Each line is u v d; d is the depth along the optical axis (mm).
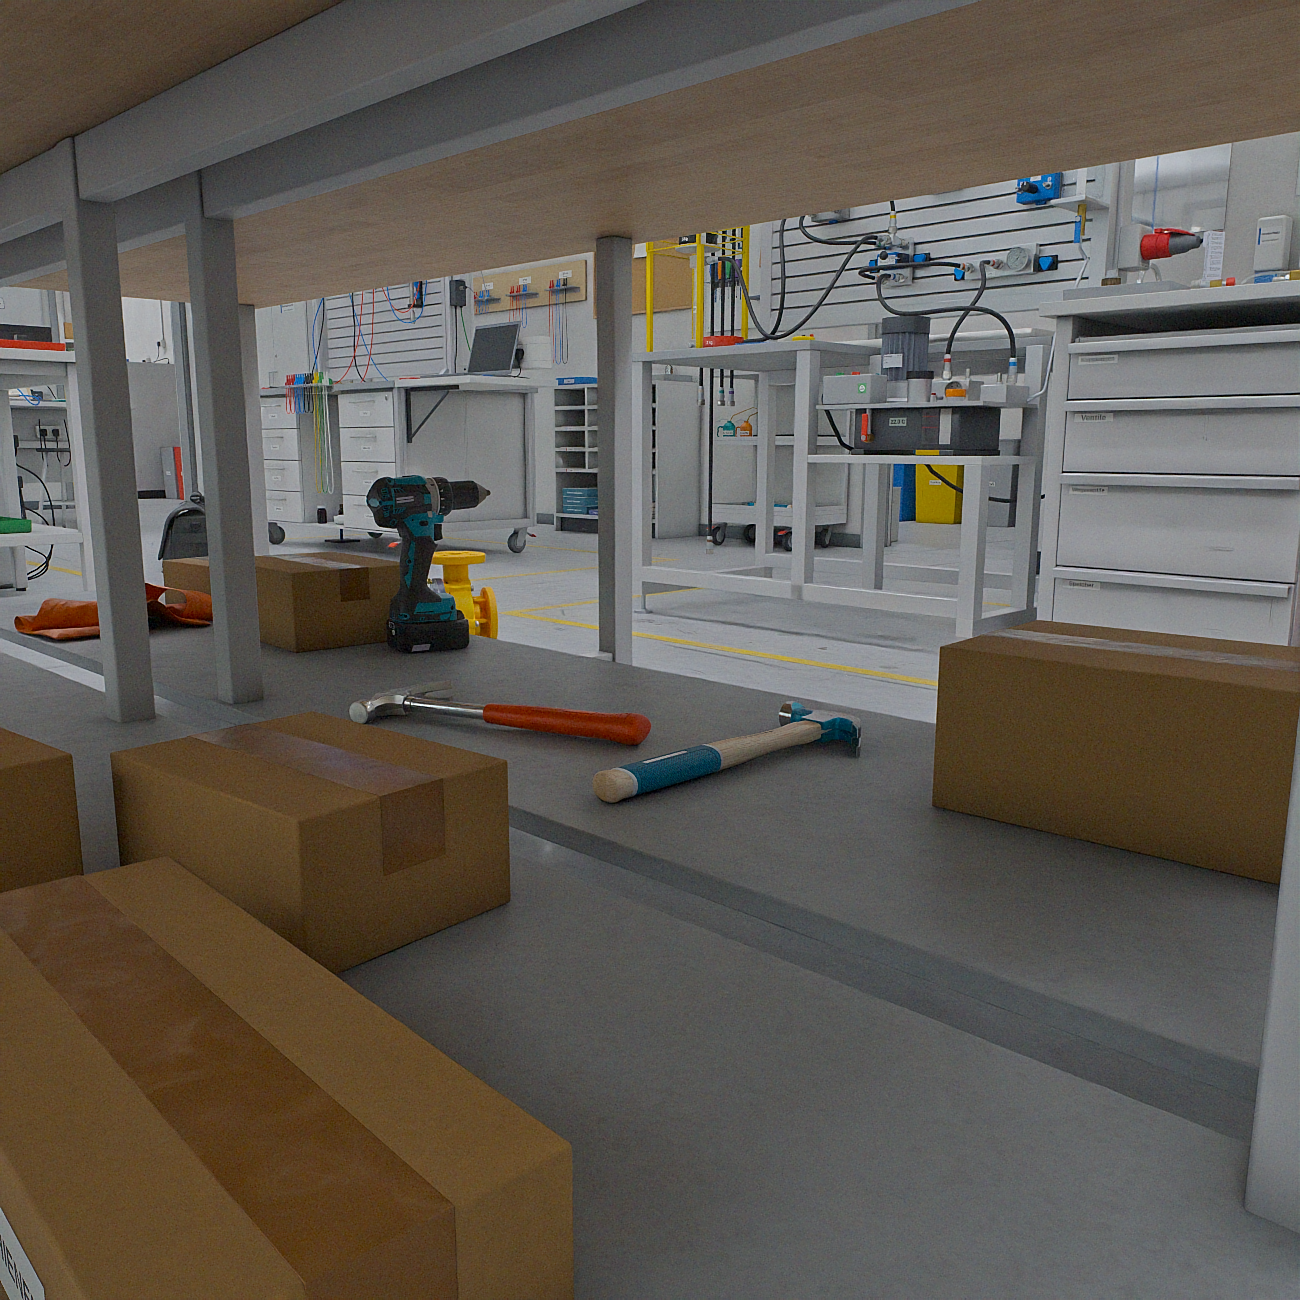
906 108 1043
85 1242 323
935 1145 501
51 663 2750
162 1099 393
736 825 922
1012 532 7009
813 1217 454
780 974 662
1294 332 2260
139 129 1039
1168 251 2980
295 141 1097
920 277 3443
